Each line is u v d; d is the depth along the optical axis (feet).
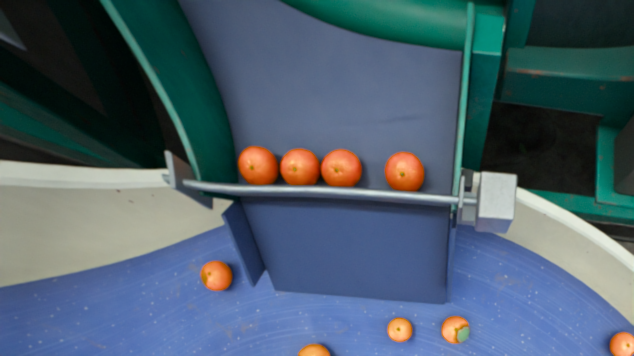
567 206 3.599
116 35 3.546
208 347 2.502
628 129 1.873
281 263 2.217
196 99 1.598
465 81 1.450
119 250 2.412
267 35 1.634
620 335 2.478
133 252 2.439
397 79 1.671
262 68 1.665
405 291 2.365
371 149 1.789
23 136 3.519
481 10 1.586
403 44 1.625
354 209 1.911
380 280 2.299
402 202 1.829
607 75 1.638
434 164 1.819
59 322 2.469
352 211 1.921
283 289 2.394
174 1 1.641
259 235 2.050
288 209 1.914
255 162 1.647
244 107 1.712
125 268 2.464
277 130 1.743
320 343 2.529
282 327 2.517
